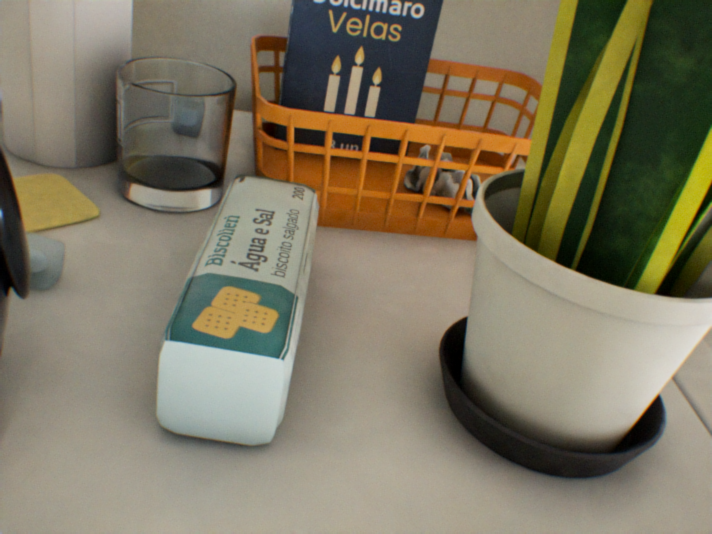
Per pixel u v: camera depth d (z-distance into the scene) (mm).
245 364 313
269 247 385
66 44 508
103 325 402
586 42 301
